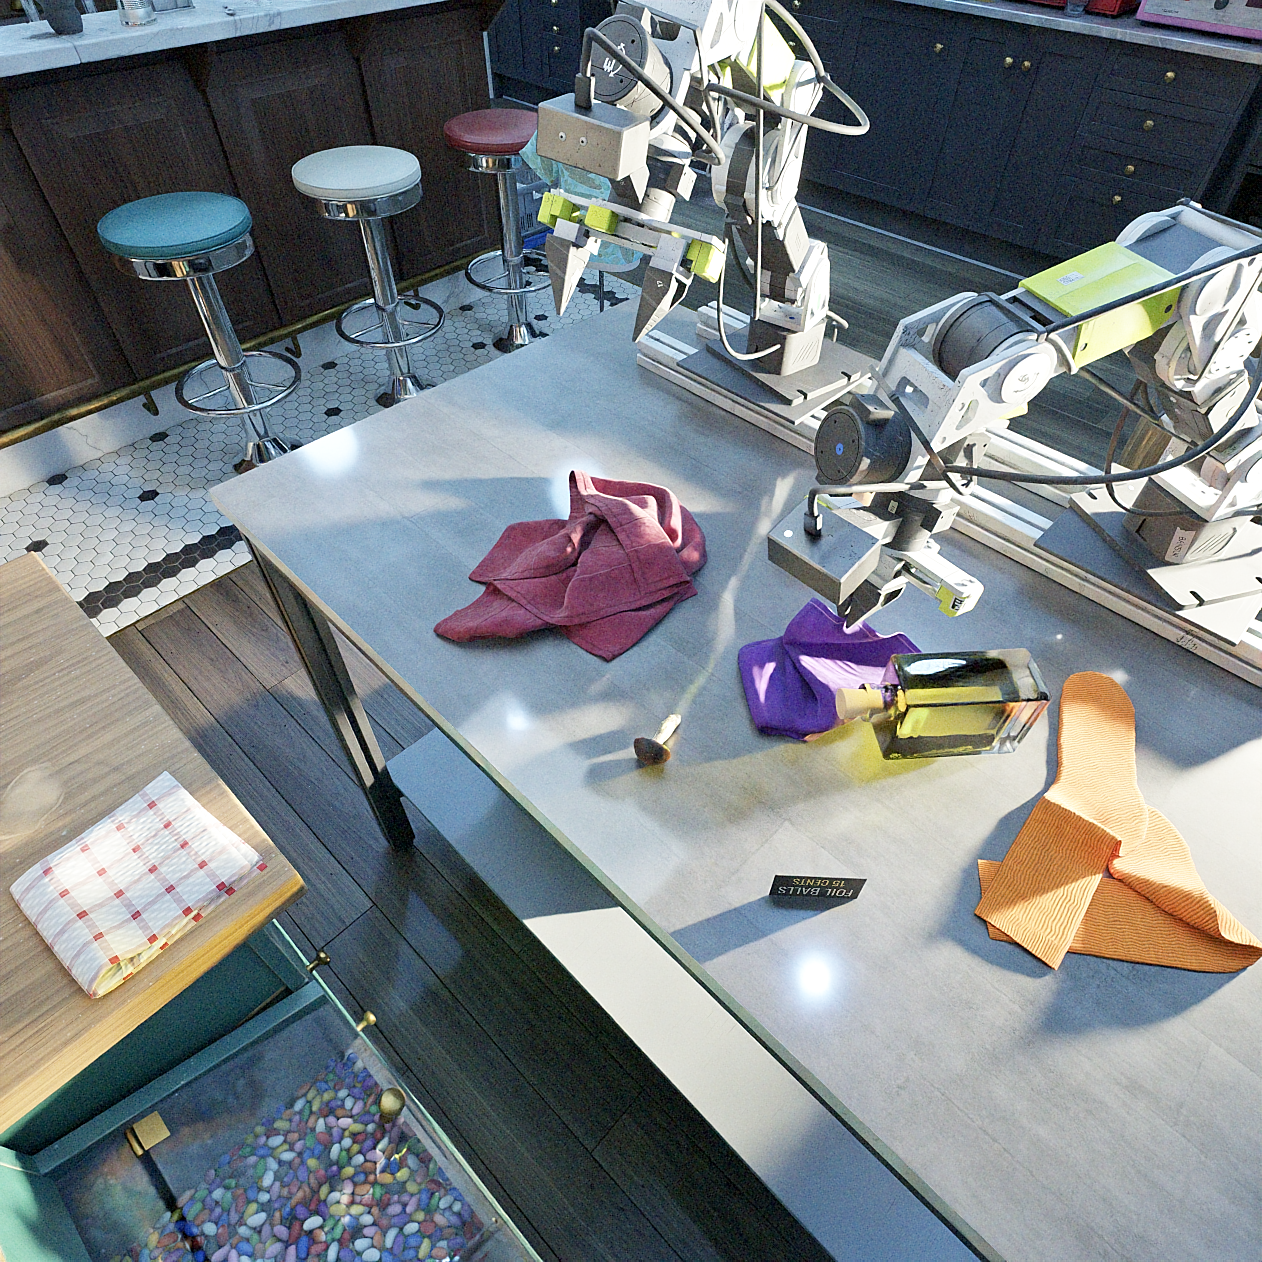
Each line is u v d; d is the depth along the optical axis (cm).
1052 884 63.1
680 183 64.2
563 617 79.6
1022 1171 50.7
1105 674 78.6
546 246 68.5
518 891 132.8
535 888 133.2
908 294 336.1
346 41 240.7
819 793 69.1
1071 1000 57.8
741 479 99.0
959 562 89.3
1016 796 69.1
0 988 58.4
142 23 192.0
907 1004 57.4
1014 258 345.2
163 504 236.0
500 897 132.2
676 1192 124.6
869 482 58.0
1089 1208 49.5
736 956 59.6
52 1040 56.1
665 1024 119.2
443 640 80.3
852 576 54.5
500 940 150.7
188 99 219.2
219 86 222.9
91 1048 57.3
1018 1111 53.0
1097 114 293.6
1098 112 293.1
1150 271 53.8
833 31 340.1
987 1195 49.8
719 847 65.5
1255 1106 53.4
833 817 67.5
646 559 83.0
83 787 69.8
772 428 105.0
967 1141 51.8
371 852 162.4
